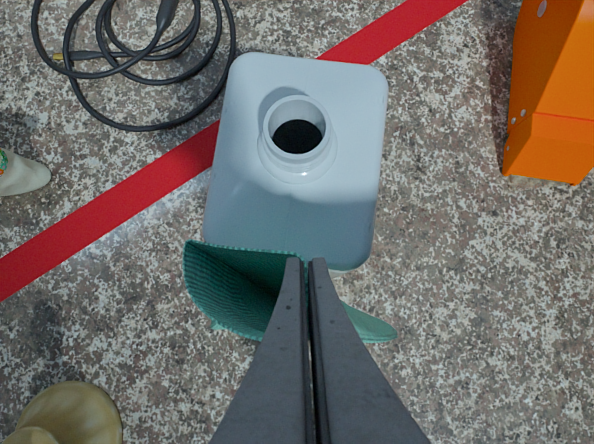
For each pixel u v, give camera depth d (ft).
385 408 0.237
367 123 0.588
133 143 1.215
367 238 0.569
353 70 0.615
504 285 1.135
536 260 1.145
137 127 1.205
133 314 1.131
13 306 1.138
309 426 0.231
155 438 1.077
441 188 1.183
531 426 1.073
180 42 1.269
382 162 1.197
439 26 1.269
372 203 0.579
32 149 1.215
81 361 1.111
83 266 1.155
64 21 1.285
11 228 1.175
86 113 1.232
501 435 1.070
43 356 1.115
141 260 1.156
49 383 1.103
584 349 1.104
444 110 1.223
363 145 0.581
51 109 1.236
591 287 1.131
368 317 0.632
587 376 1.092
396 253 1.152
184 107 1.232
